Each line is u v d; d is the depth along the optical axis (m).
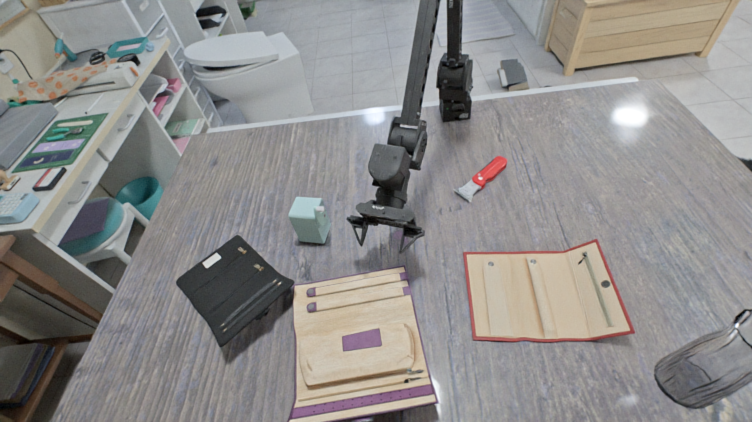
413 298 0.758
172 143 1.803
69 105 1.486
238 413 0.659
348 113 1.228
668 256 0.743
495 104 1.147
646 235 0.780
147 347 0.768
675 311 0.672
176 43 2.163
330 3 3.861
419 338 0.699
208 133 1.258
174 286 0.860
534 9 2.680
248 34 2.330
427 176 0.982
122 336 0.792
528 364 0.647
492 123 1.089
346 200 0.965
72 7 1.711
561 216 0.841
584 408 0.593
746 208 0.790
